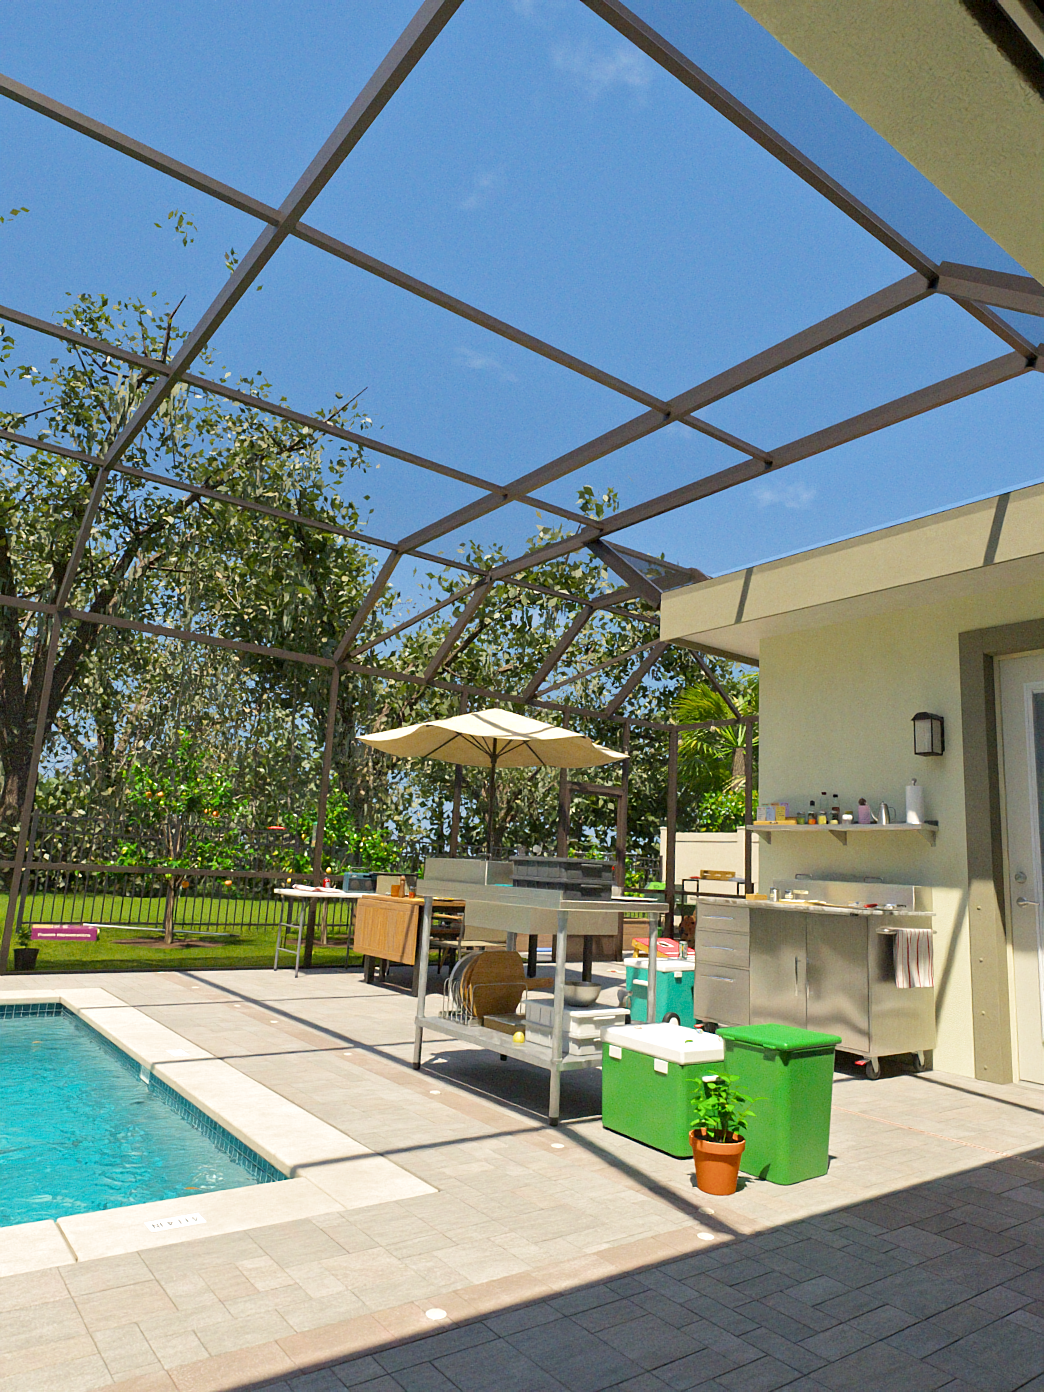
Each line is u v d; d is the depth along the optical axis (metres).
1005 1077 5.018
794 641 6.624
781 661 6.690
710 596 6.522
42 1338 1.907
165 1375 1.797
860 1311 2.231
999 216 2.102
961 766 5.477
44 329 5.070
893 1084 4.851
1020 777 5.307
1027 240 2.174
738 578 6.335
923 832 5.483
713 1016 5.758
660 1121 3.435
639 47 3.144
